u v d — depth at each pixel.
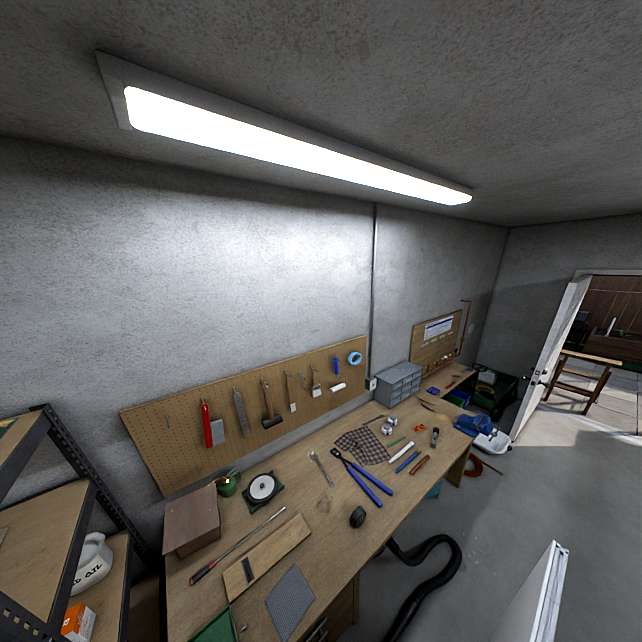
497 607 1.138
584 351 3.801
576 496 1.644
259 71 0.341
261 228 0.867
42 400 0.643
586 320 4.121
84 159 0.562
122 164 0.603
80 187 0.571
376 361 1.620
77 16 0.259
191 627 0.672
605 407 2.570
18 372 0.600
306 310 1.111
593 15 0.276
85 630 0.602
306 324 1.137
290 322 1.075
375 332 1.509
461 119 0.478
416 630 1.076
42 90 0.365
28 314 0.581
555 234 2.136
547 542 1.387
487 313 2.777
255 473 1.156
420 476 1.113
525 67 0.349
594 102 0.436
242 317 0.926
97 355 0.686
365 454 1.234
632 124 0.517
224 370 0.946
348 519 0.939
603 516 1.514
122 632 0.625
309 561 0.812
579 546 1.364
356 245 1.183
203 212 0.741
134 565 0.960
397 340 1.708
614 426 2.288
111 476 0.807
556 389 2.938
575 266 2.089
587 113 0.470
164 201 0.675
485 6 0.262
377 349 1.583
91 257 0.619
